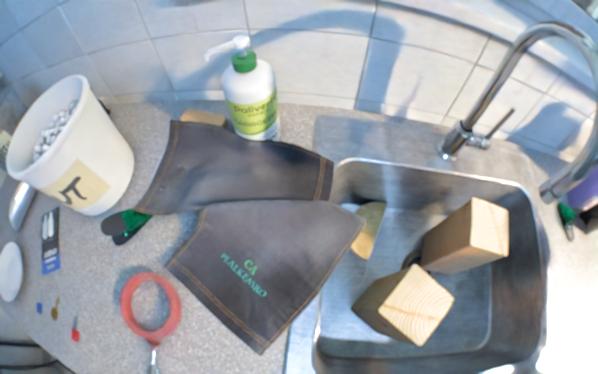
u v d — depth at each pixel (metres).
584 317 0.276
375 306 0.339
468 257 0.385
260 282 0.362
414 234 0.563
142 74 0.480
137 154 0.468
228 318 0.340
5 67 0.373
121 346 0.311
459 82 0.400
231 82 0.325
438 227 0.492
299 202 0.380
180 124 0.457
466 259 0.396
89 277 0.359
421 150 0.457
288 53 0.421
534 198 0.409
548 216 0.391
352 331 0.478
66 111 0.348
